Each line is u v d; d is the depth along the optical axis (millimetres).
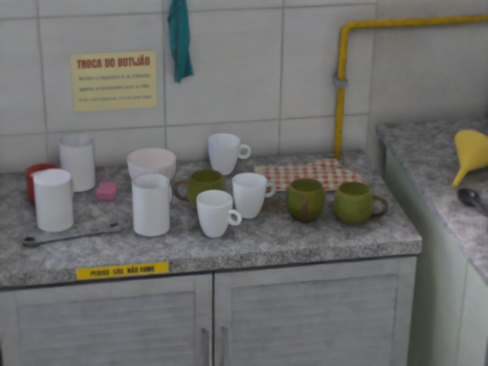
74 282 2414
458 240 2360
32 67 2692
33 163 2804
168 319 2493
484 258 2277
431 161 2697
